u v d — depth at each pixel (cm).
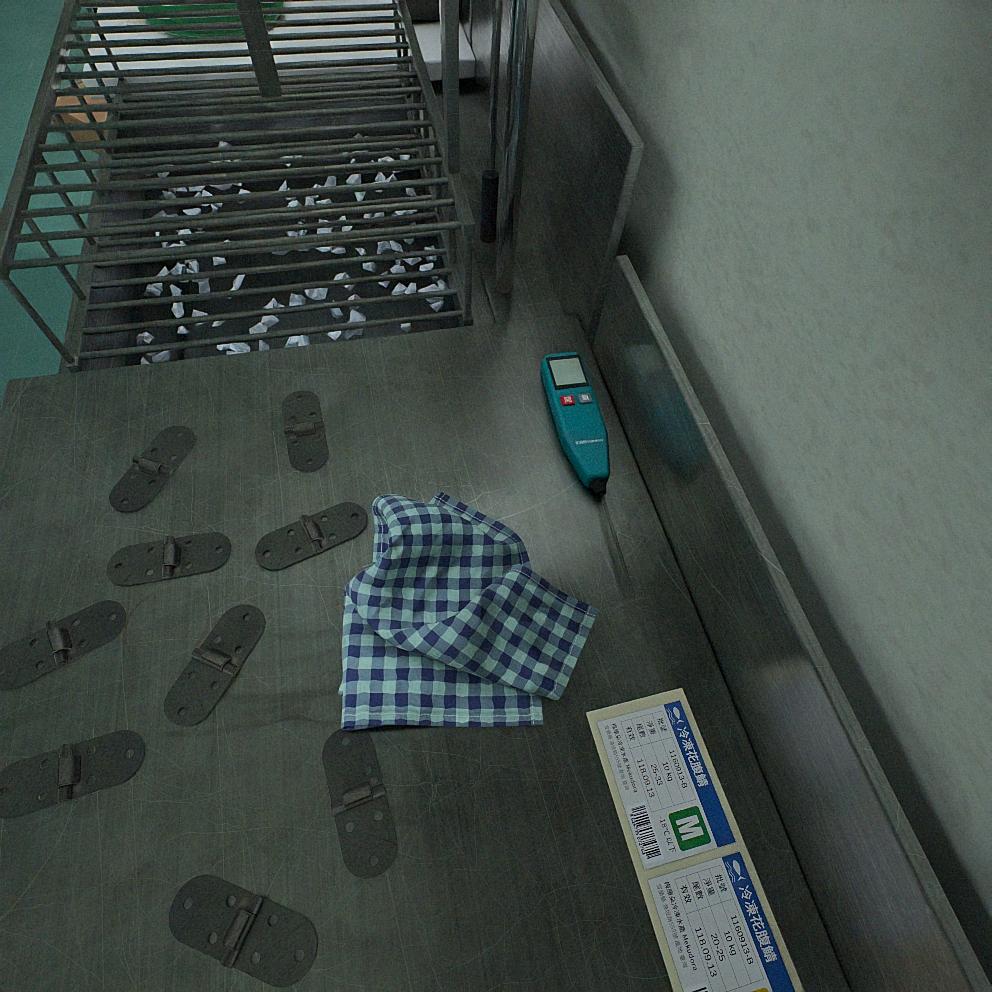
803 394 43.0
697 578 50.4
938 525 33.8
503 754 44.8
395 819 42.3
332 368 63.5
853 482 39.6
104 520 53.2
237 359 63.5
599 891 40.7
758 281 46.0
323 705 46.0
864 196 35.2
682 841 42.4
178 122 65.8
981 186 28.6
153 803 42.2
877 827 33.8
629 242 67.2
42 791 42.2
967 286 30.0
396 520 49.1
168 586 50.4
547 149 70.8
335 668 47.5
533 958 38.7
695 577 50.7
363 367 63.7
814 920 40.4
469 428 60.2
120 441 57.6
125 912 39.0
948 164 30.0
